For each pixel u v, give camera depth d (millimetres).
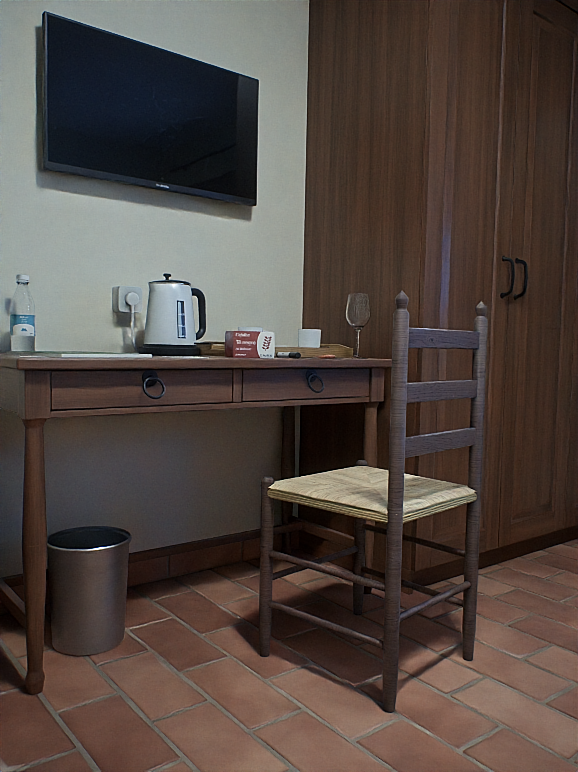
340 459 2388
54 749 1297
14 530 1932
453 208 2130
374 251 2231
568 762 1294
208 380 1718
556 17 2417
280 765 1262
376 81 2206
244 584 2207
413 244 2095
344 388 2015
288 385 1881
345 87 2324
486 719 1433
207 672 1612
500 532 2402
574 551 2645
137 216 2106
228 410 2363
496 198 2274
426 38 2035
